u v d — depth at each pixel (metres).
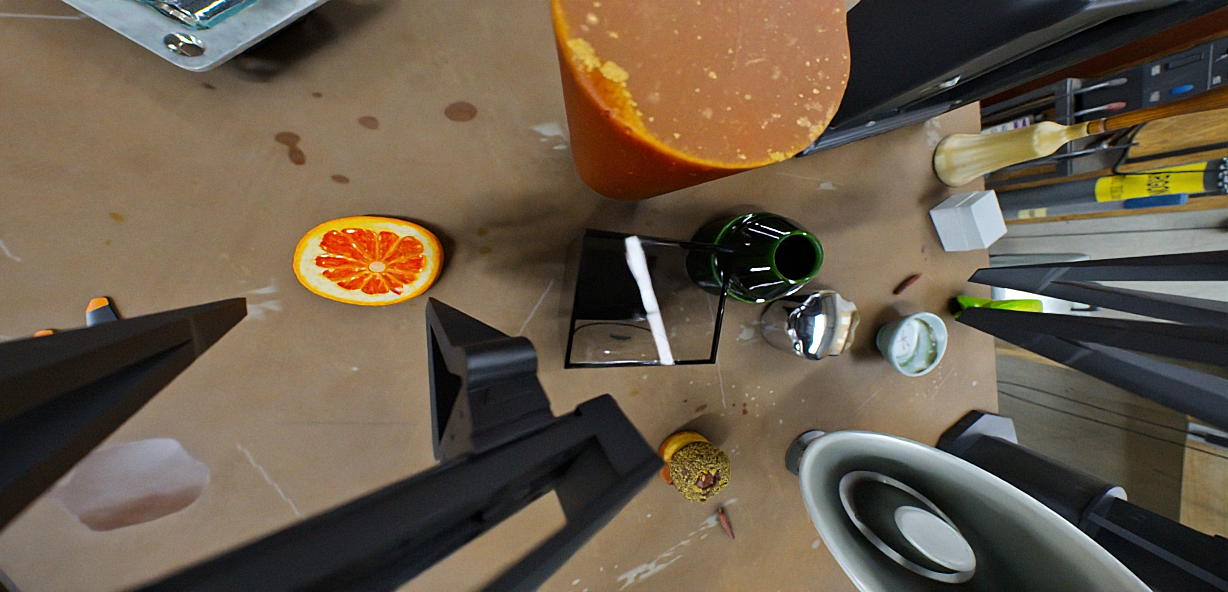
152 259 0.113
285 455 0.131
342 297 0.126
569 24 0.059
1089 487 0.246
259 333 0.125
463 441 0.050
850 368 0.249
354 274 0.128
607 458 0.052
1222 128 0.768
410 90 0.135
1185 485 0.767
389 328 0.140
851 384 0.252
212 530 0.125
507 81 0.147
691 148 0.070
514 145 0.151
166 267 0.114
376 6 0.128
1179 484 1.001
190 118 0.113
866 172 0.236
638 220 0.176
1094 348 0.071
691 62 0.068
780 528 0.238
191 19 0.101
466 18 0.139
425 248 0.135
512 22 0.146
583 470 0.057
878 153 0.238
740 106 0.073
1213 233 0.820
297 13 0.108
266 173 0.121
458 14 0.138
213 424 0.123
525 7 0.147
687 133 0.069
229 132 0.117
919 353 0.257
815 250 0.152
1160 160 0.855
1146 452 1.042
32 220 0.103
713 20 0.069
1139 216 0.912
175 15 0.099
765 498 0.230
